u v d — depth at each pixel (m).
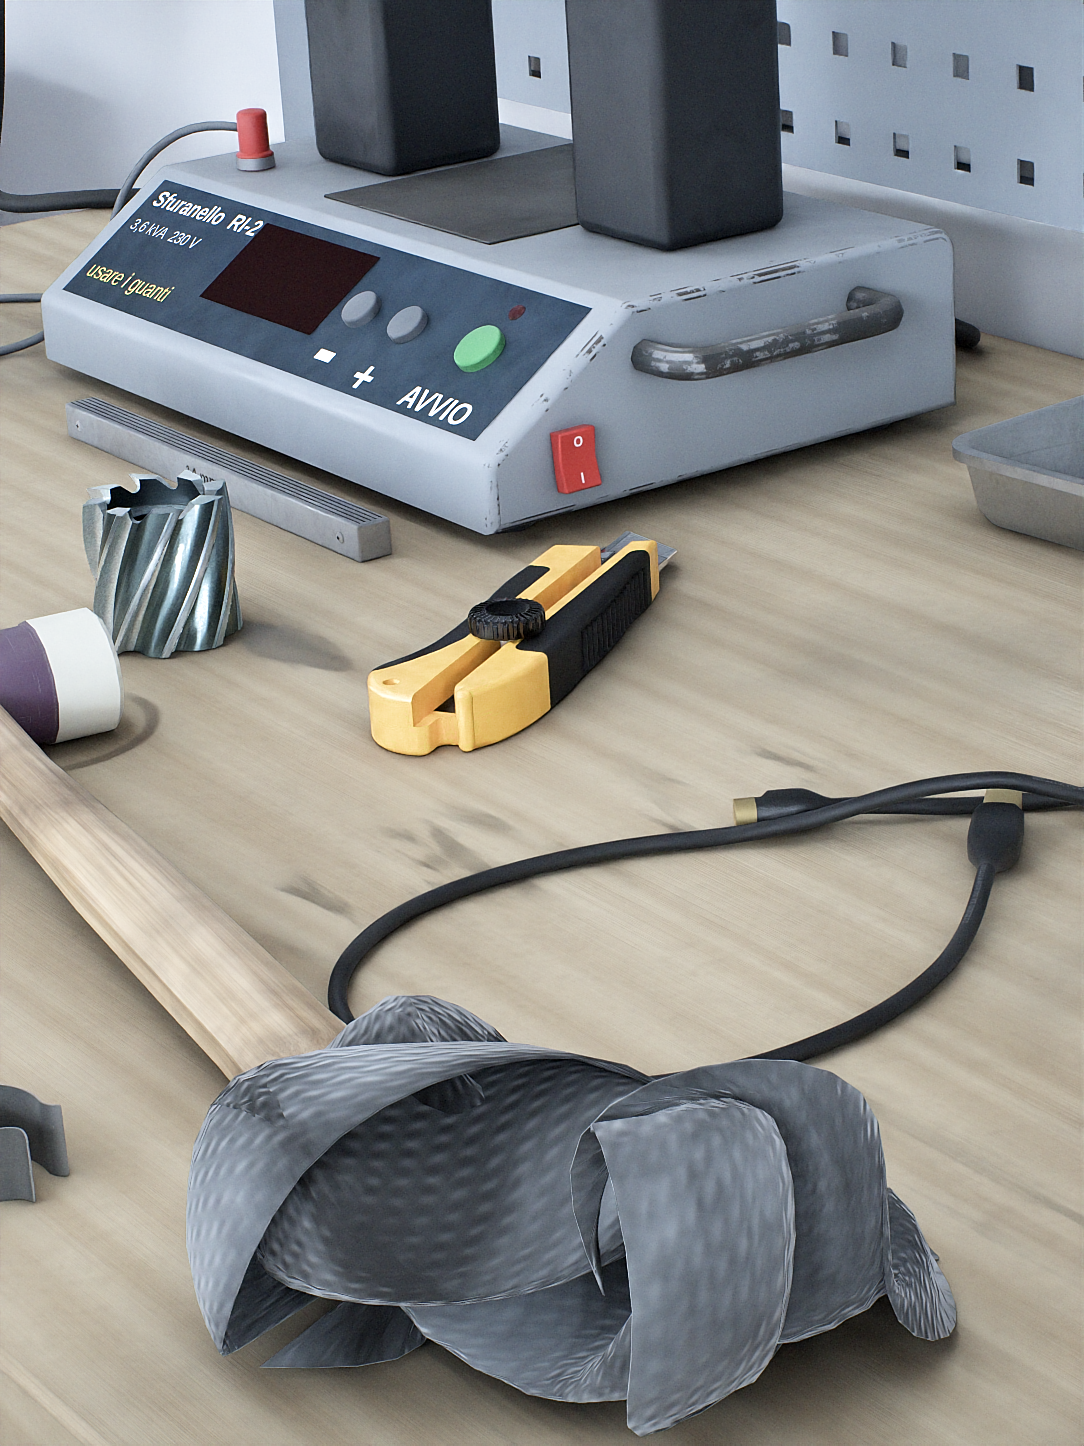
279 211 1.411
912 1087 0.841
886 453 1.316
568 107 1.639
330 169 1.465
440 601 1.189
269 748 1.072
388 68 1.425
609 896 0.955
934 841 0.977
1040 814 0.990
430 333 1.288
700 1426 0.710
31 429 1.412
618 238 1.323
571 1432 0.711
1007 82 1.385
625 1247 0.674
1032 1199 0.788
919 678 1.095
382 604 1.189
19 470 1.360
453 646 1.088
